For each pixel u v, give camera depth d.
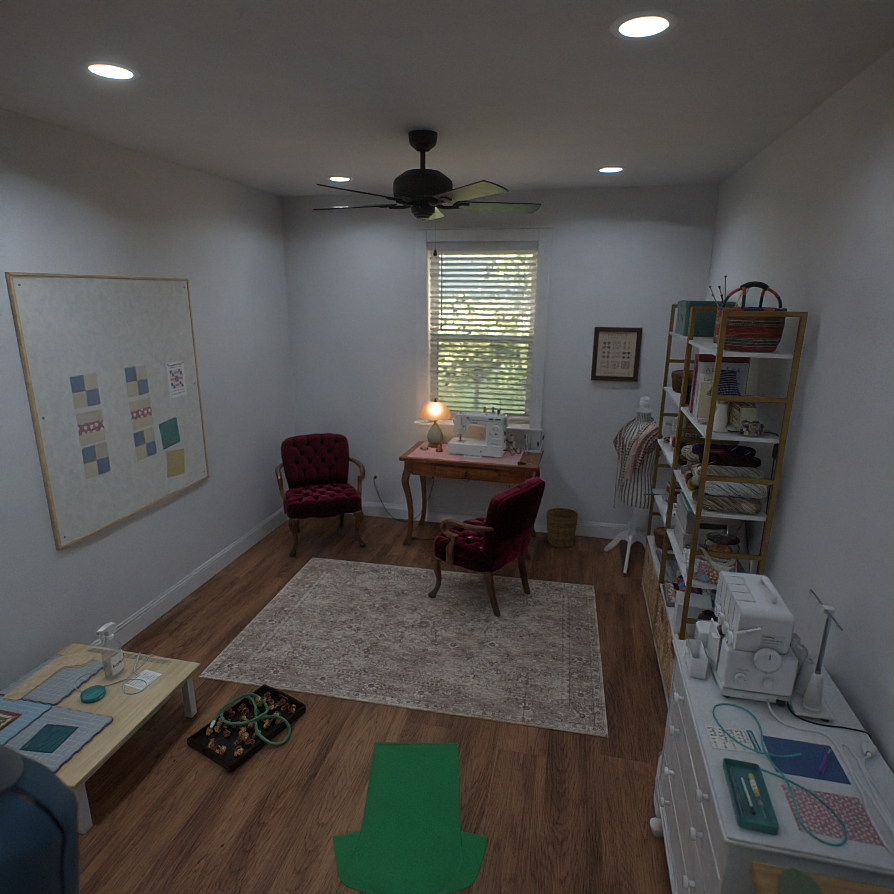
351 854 2.123
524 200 4.365
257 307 4.543
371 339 4.912
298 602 3.832
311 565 4.350
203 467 3.979
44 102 2.404
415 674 3.121
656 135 2.821
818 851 1.258
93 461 3.056
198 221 3.785
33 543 2.768
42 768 0.892
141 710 2.467
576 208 4.300
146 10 1.603
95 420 3.051
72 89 2.244
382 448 5.149
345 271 4.810
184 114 2.551
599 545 4.754
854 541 1.826
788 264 2.588
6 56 1.930
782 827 1.314
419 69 2.011
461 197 2.661
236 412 4.358
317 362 5.075
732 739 1.571
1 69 2.046
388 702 2.907
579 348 4.554
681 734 1.861
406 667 3.179
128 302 3.221
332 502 4.478
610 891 2.004
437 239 4.568
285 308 4.974
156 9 1.597
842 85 2.128
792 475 2.373
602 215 4.274
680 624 2.785
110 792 2.380
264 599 3.877
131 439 3.312
